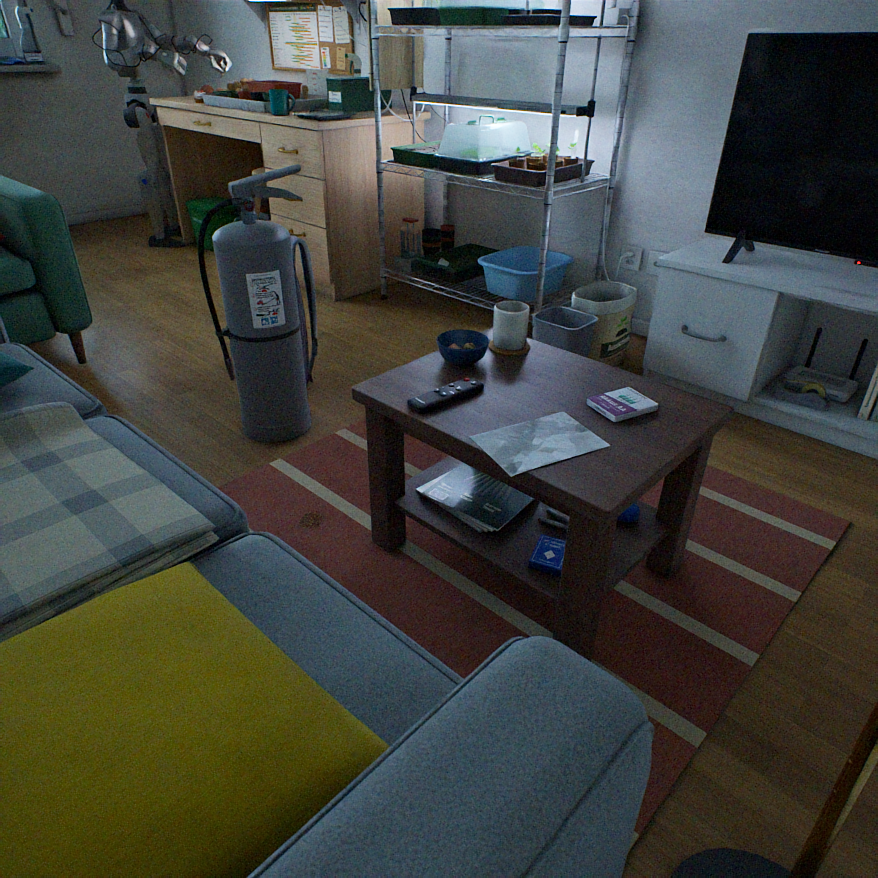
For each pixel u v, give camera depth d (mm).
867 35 1752
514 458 1168
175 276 3381
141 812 508
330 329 2799
